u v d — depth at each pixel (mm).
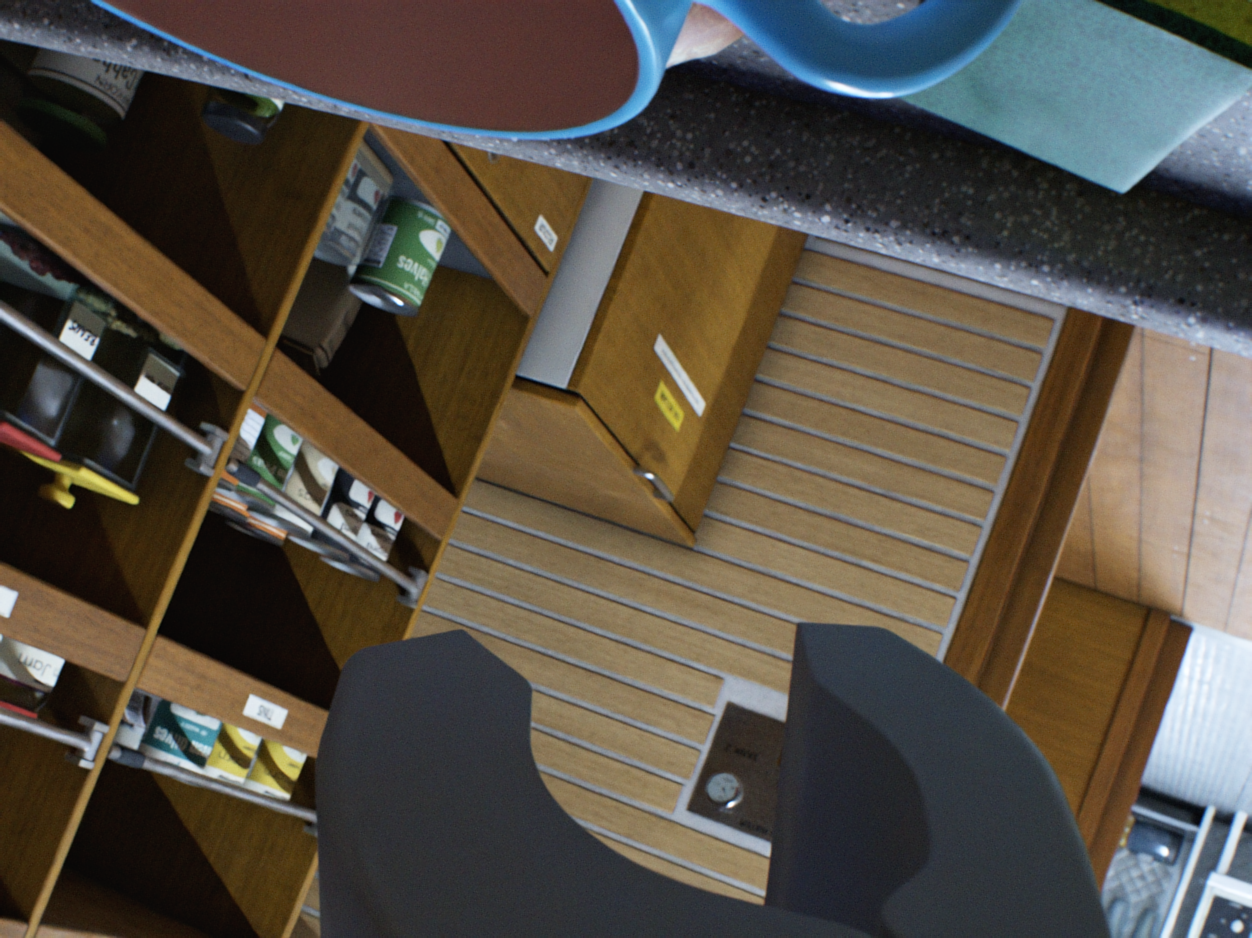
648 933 195
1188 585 4598
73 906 2159
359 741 232
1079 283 478
